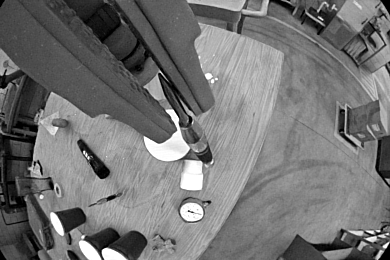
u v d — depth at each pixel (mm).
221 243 960
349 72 1059
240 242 941
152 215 323
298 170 999
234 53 378
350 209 747
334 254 383
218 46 388
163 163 344
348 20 543
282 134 1076
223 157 332
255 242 920
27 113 1081
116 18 180
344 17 565
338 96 1044
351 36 705
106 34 197
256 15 375
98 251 197
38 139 431
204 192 322
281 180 1008
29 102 1073
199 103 53
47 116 441
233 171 324
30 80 966
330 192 885
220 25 1345
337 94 1050
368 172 766
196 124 69
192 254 289
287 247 845
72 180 365
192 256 288
